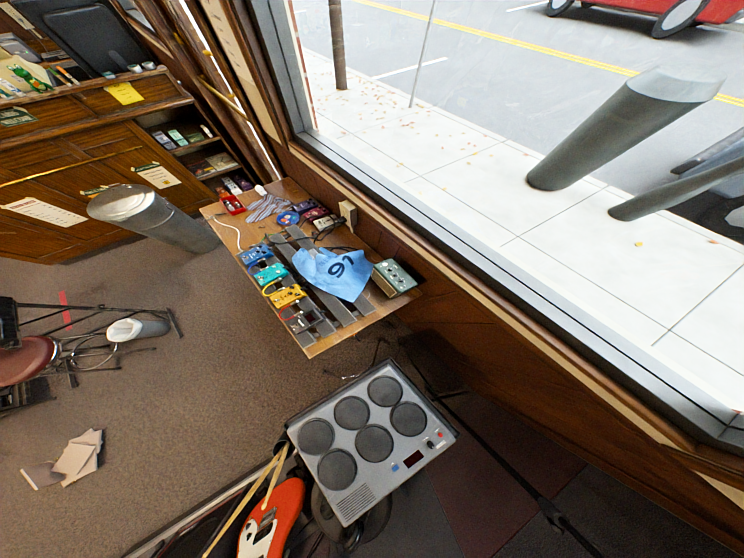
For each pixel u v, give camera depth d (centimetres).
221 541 71.5
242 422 115.1
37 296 153.5
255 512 81.6
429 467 88.4
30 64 92.4
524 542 52.3
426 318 86.9
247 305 146.9
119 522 97.9
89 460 105.2
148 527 97.0
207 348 133.9
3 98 85.8
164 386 124.2
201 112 119.4
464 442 91.2
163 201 121.4
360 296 59.3
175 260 165.8
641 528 45.0
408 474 47.1
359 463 48.2
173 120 145.4
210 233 162.7
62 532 96.8
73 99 92.1
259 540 68.9
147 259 166.8
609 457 48.8
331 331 57.5
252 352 132.2
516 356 48.8
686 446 29.1
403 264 63.0
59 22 80.5
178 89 105.5
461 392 115.2
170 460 108.1
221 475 105.0
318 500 65.9
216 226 82.2
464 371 102.6
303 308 61.2
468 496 69.4
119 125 107.2
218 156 162.6
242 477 101.7
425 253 47.4
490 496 66.0
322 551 78.1
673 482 36.8
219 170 157.2
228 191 186.6
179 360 130.8
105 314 145.9
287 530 68.3
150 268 162.8
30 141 95.8
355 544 56.3
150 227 120.9
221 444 110.8
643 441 34.9
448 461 86.3
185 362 130.2
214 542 33.8
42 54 140.5
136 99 102.4
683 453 29.6
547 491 59.6
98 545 94.6
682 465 31.8
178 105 110.0
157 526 97.0
